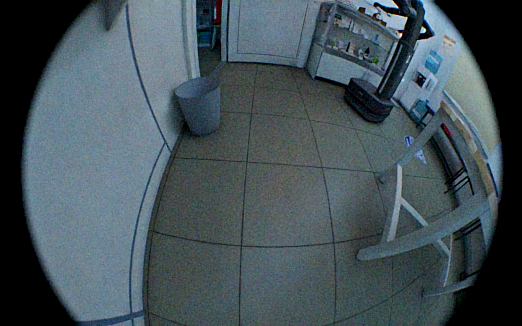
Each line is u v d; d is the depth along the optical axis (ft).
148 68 1.334
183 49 2.042
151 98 1.626
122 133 1.195
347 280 1.616
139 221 1.560
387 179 2.468
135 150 1.488
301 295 1.517
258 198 2.237
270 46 4.627
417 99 4.554
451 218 0.490
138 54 1.029
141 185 1.660
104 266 0.722
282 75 4.679
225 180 2.339
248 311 1.357
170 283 1.405
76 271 0.316
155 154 1.992
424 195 2.578
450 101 2.626
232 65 4.919
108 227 0.952
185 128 2.870
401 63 2.059
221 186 2.278
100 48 0.444
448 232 0.495
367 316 1.200
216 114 2.577
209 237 1.855
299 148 2.841
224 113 3.199
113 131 1.039
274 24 3.810
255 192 2.284
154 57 1.359
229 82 4.052
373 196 2.427
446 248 1.114
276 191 2.325
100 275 0.610
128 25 0.602
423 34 1.155
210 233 1.887
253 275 1.647
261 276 1.648
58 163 0.355
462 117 2.037
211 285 1.504
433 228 0.685
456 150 2.301
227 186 2.289
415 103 4.803
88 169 0.731
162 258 1.574
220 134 2.844
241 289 1.526
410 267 1.584
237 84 4.002
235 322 1.243
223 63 4.972
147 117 1.640
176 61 1.973
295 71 5.092
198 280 1.513
